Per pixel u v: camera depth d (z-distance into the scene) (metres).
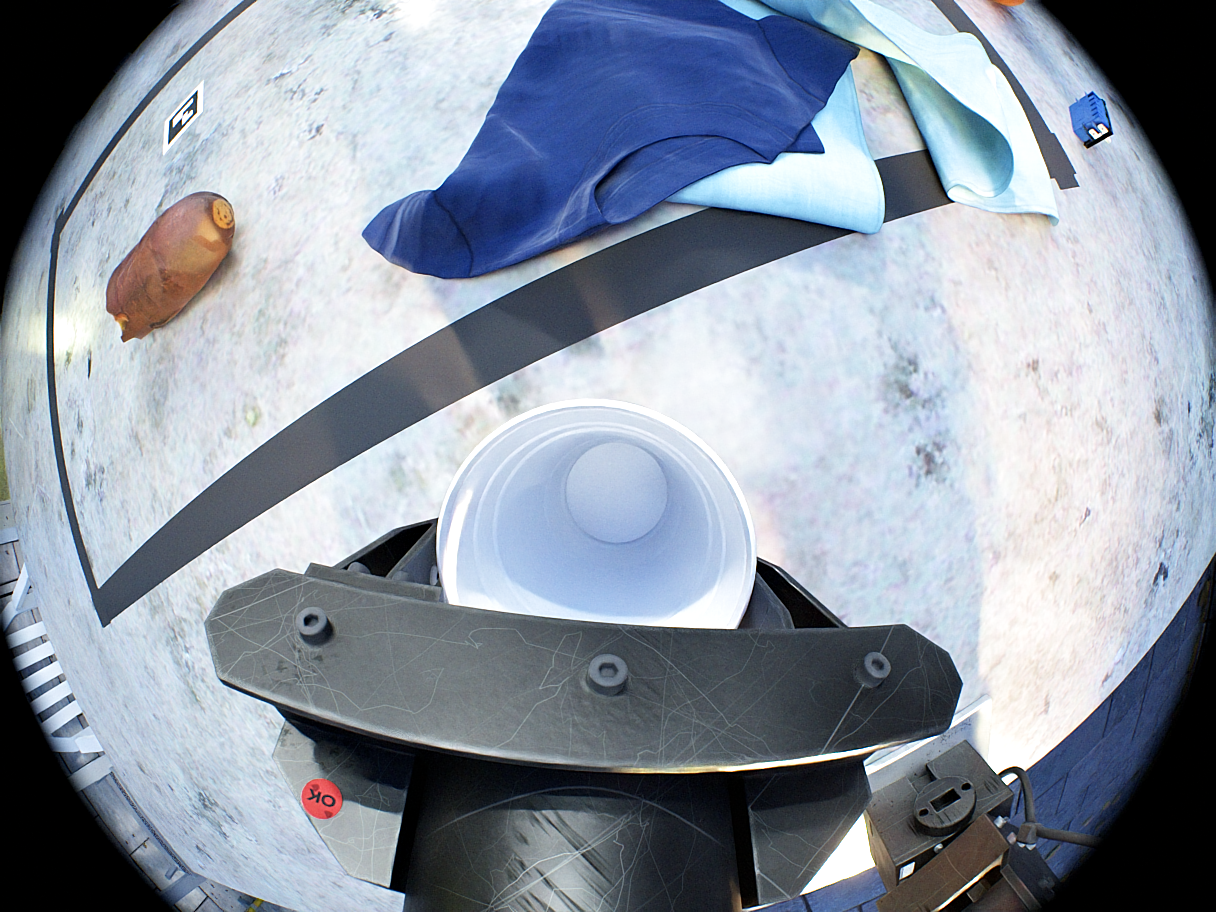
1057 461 0.201
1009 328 0.198
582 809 0.051
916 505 0.211
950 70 0.147
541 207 0.206
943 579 0.213
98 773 0.440
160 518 0.246
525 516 0.168
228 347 0.229
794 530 0.217
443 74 0.206
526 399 0.220
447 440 0.224
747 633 0.061
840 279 0.204
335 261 0.220
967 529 0.210
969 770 0.186
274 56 0.209
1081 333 0.191
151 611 0.258
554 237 0.193
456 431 0.223
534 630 0.058
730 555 0.120
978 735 0.211
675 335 0.213
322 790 0.055
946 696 0.051
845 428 0.211
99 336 0.241
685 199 0.197
